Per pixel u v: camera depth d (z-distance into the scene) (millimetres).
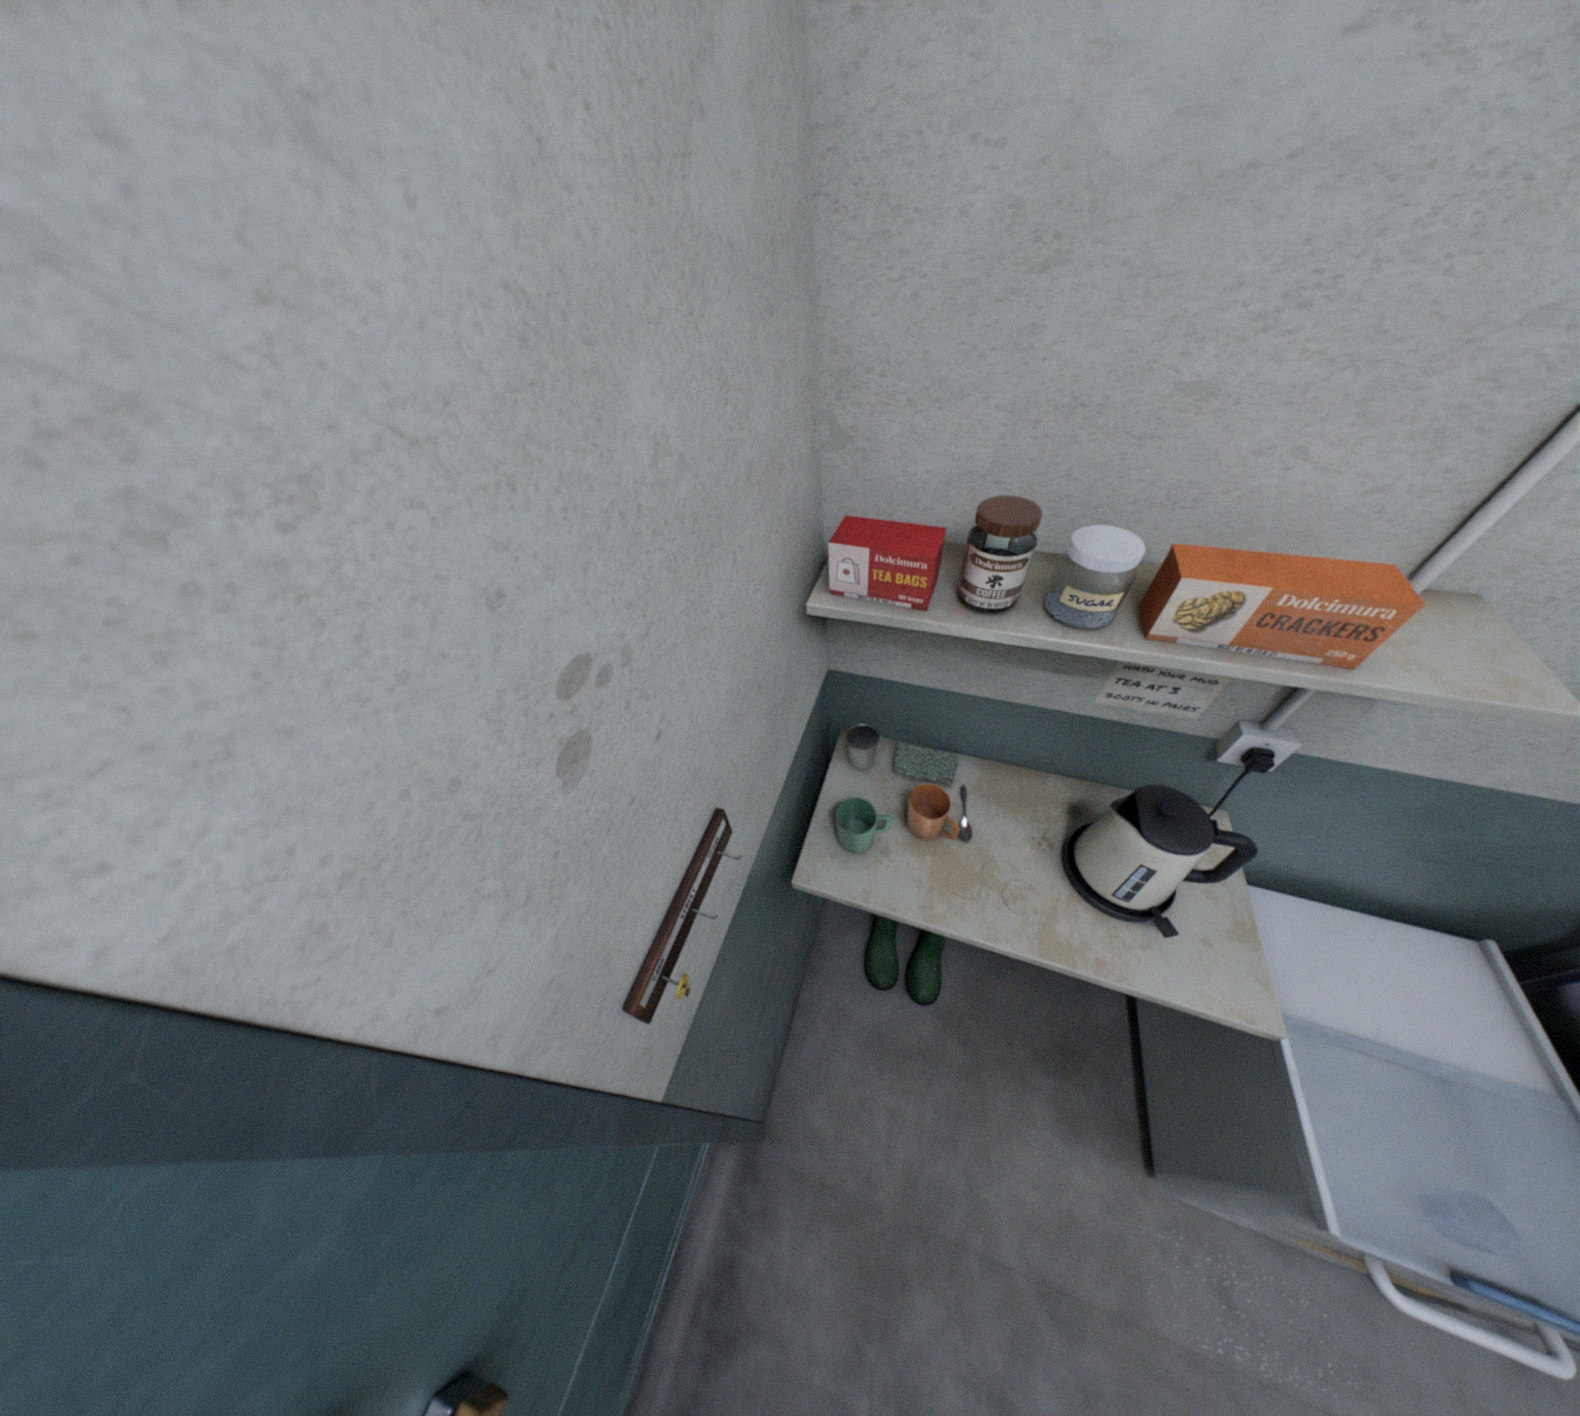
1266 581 516
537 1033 354
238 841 174
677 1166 1091
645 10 277
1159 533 670
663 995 556
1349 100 395
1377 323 474
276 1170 312
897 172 507
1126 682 856
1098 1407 1056
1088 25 410
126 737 145
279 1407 342
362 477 189
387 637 209
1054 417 614
